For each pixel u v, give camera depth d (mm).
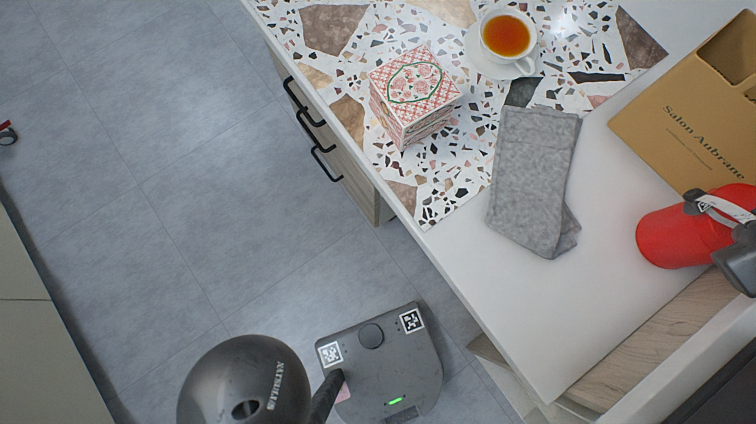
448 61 766
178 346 1344
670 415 470
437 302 1386
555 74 761
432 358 1190
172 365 1330
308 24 784
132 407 1298
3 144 1500
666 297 665
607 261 678
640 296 665
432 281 1403
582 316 656
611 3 801
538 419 1140
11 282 1188
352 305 1381
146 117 1546
